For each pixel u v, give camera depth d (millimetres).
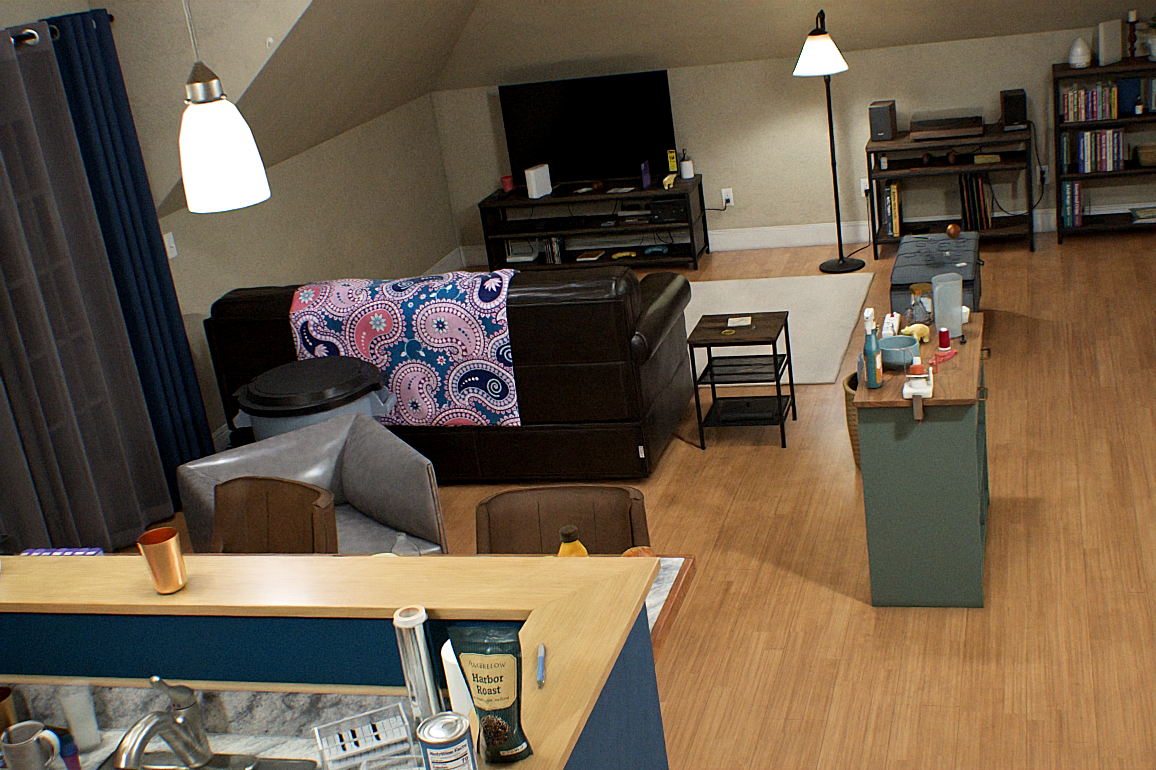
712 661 4648
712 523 5610
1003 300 7721
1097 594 4726
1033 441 5941
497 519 3450
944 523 4666
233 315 6272
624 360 5851
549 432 6054
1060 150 8685
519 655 2068
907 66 8734
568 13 8594
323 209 8091
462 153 9686
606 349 5843
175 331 6411
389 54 7734
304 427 5102
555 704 2246
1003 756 3978
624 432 5967
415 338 6026
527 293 5890
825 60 7971
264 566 2866
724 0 8363
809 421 6468
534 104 9164
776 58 8918
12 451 5393
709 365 6401
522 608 2558
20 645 2958
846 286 8319
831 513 5555
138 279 6128
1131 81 8334
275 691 2809
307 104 7139
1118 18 8284
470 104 9543
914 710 4241
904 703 4282
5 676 2991
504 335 5911
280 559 2888
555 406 6004
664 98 8933
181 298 6732
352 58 7150
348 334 6107
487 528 3425
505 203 9248
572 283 5854
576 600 2559
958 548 4686
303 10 5893
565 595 2584
